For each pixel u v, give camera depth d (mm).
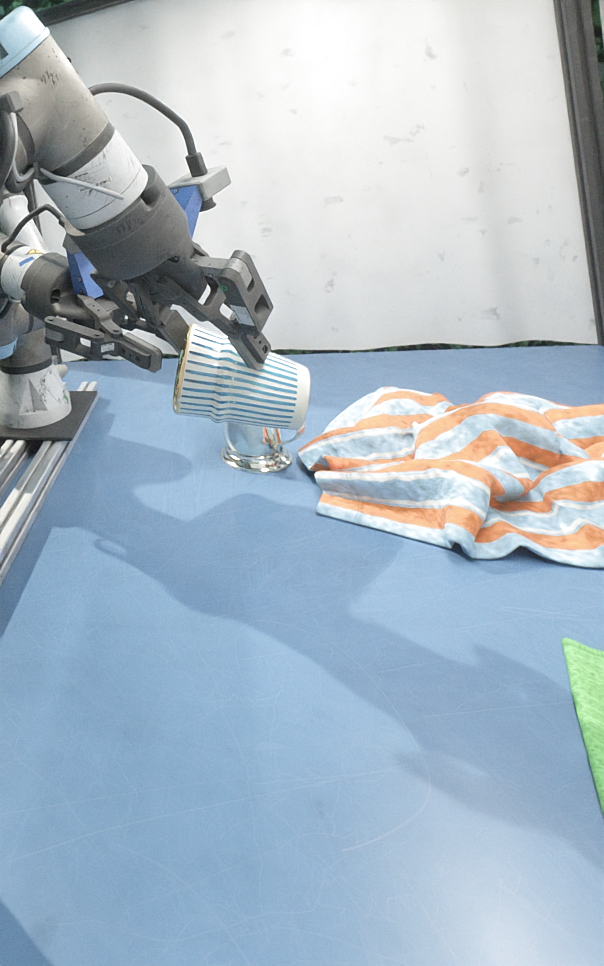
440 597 438
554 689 353
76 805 331
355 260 1005
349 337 1019
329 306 1032
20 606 503
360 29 976
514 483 505
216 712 374
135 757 353
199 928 268
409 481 526
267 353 377
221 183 401
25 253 587
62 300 524
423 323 991
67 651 444
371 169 990
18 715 395
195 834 307
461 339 959
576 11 825
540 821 288
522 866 271
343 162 1000
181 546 549
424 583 455
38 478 673
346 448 637
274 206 1059
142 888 287
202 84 1086
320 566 492
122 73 1151
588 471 505
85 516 627
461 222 937
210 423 811
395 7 956
